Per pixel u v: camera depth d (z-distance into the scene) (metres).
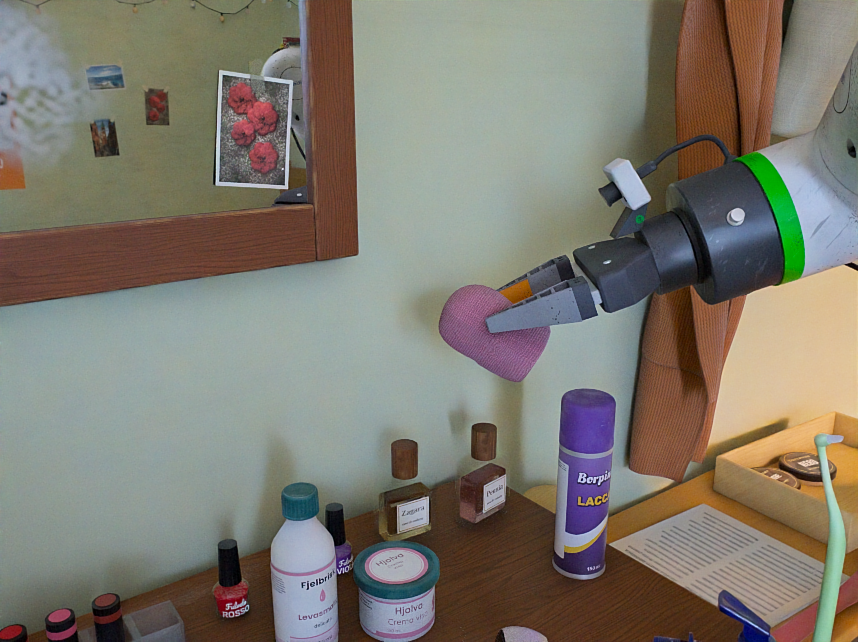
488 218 0.853
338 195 0.711
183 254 0.639
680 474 1.052
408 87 0.756
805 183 0.563
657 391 1.031
